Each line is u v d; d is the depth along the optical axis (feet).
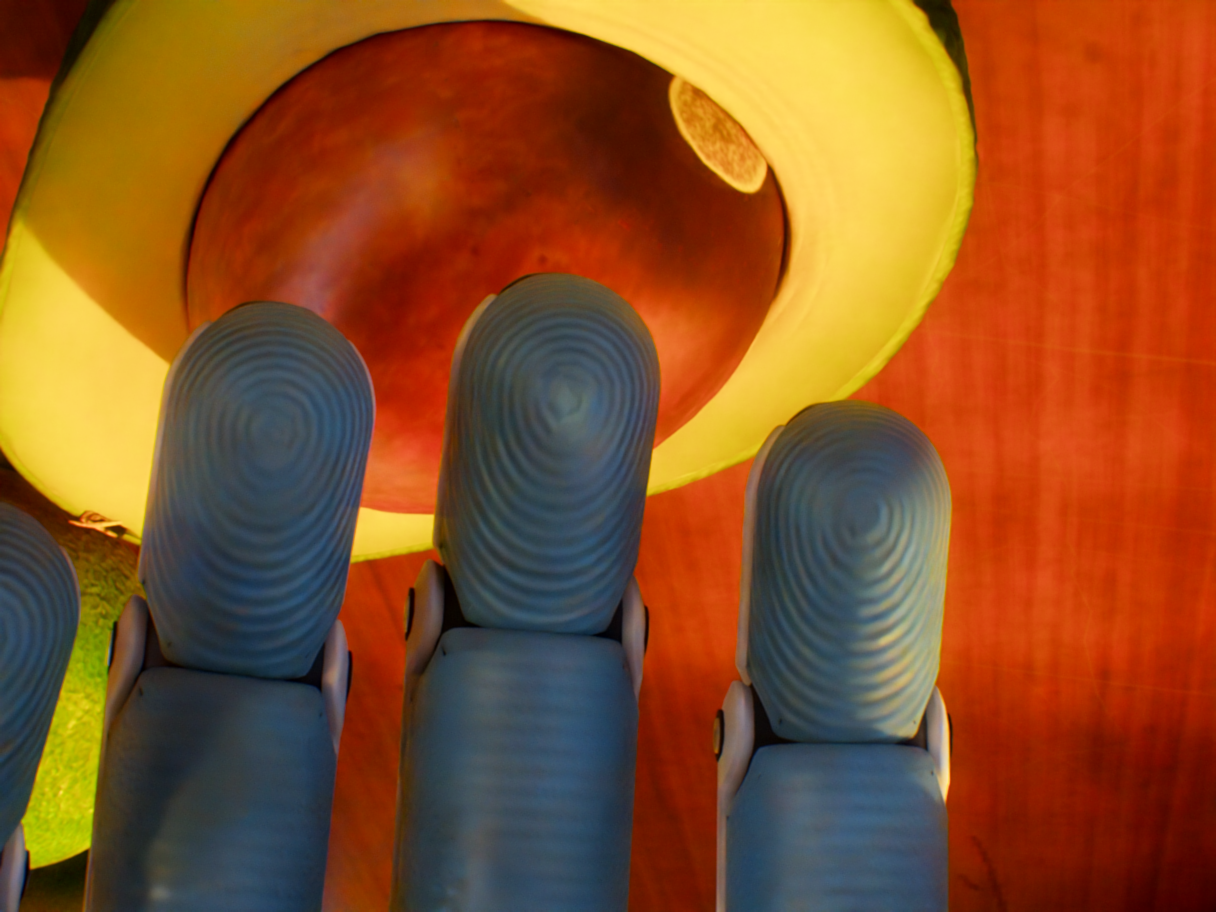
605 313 0.472
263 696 0.447
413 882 0.477
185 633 0.446
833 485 0.468
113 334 0.640
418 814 0.479
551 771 0.473
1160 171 0.744
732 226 0.551
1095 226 0.768
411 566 0.967
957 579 0.946
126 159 0.580
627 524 0.483
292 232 0.545
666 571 0.956
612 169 0.529
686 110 0.544
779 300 0.606
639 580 0.963
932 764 0.484
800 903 0.468
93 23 0.553
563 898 0.470
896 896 0.470
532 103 0.526
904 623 0.475
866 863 0.469
